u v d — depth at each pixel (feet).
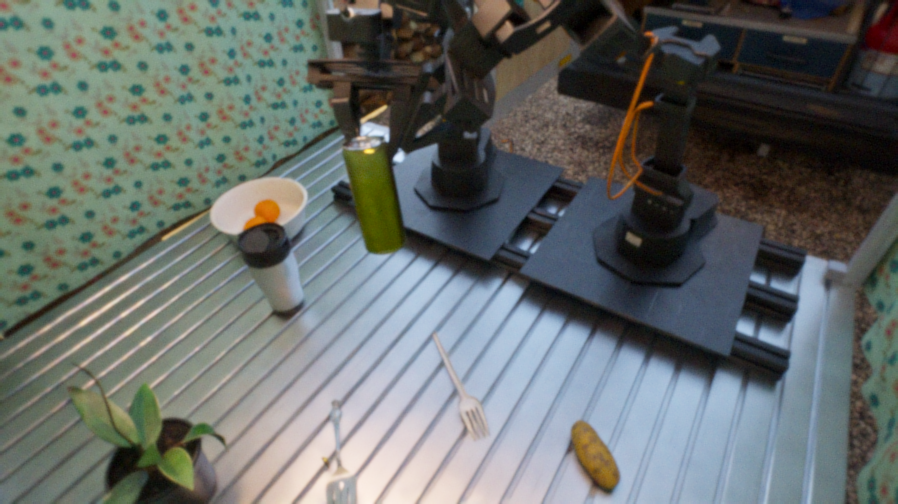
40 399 2.740
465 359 2.816
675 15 7.648
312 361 2.860
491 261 3.363
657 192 2.873
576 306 3.134
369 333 2.985
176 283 3.360
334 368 2.801
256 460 2.456
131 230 3.584
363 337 2.959
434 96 1.529
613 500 2.220
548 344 2.874
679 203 2.844
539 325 2.981
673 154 2.638
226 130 3.941
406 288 3.250
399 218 1.899
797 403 2.542
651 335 2.896
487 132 4.110
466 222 3.506
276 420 2.572
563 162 9.316
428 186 3.806
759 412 2.512
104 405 2.036
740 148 9.475
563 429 2.480
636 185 3.009
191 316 3.132
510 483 2.296
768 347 2.649
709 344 2.653
